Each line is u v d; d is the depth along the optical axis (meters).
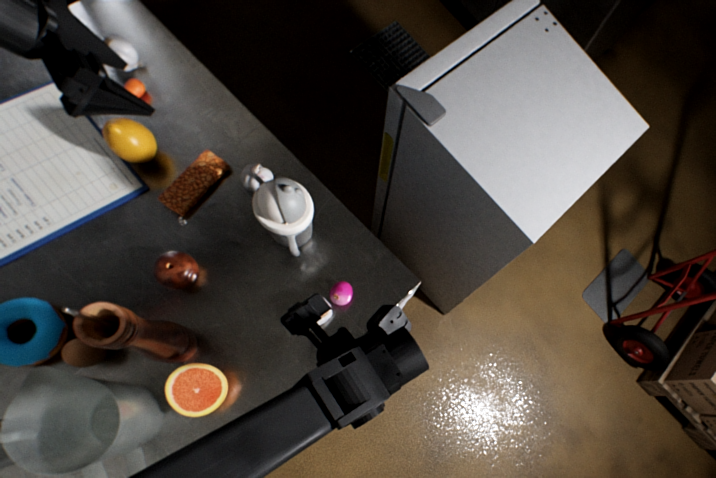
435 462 1.577
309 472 1.456
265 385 0.652
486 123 0.877
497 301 1.752
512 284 1.783
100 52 0.457
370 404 0.368
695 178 2.163
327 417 0.348
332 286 0.704
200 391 0.594
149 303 0.627
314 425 0.340
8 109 0.615
